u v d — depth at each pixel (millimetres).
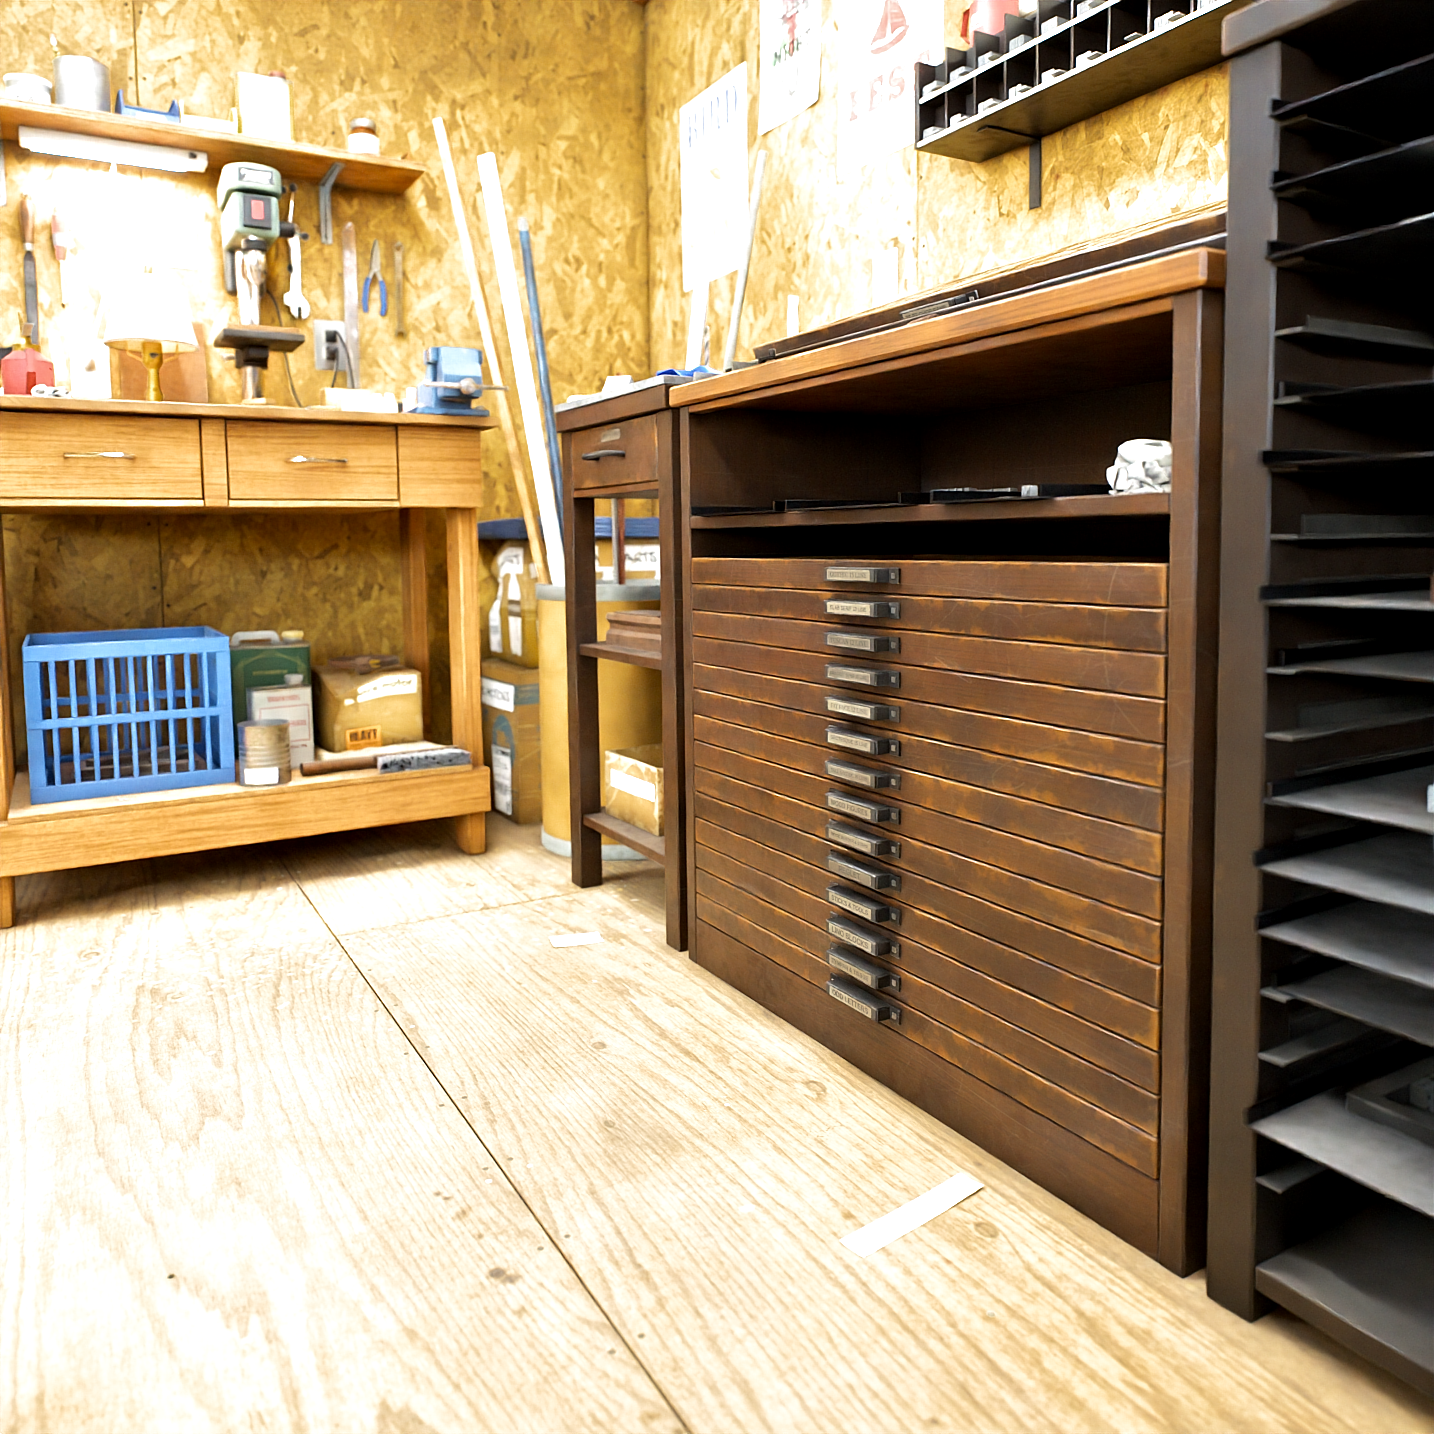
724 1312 931
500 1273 985
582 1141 1200
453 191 2302
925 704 1217
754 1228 1045
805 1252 1008
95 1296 962
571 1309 938
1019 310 1055
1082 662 1025
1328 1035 922
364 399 2086
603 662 2229
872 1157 1162
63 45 2320
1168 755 950
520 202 2829
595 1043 1435
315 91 2571
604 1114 1256
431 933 1849
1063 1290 953
